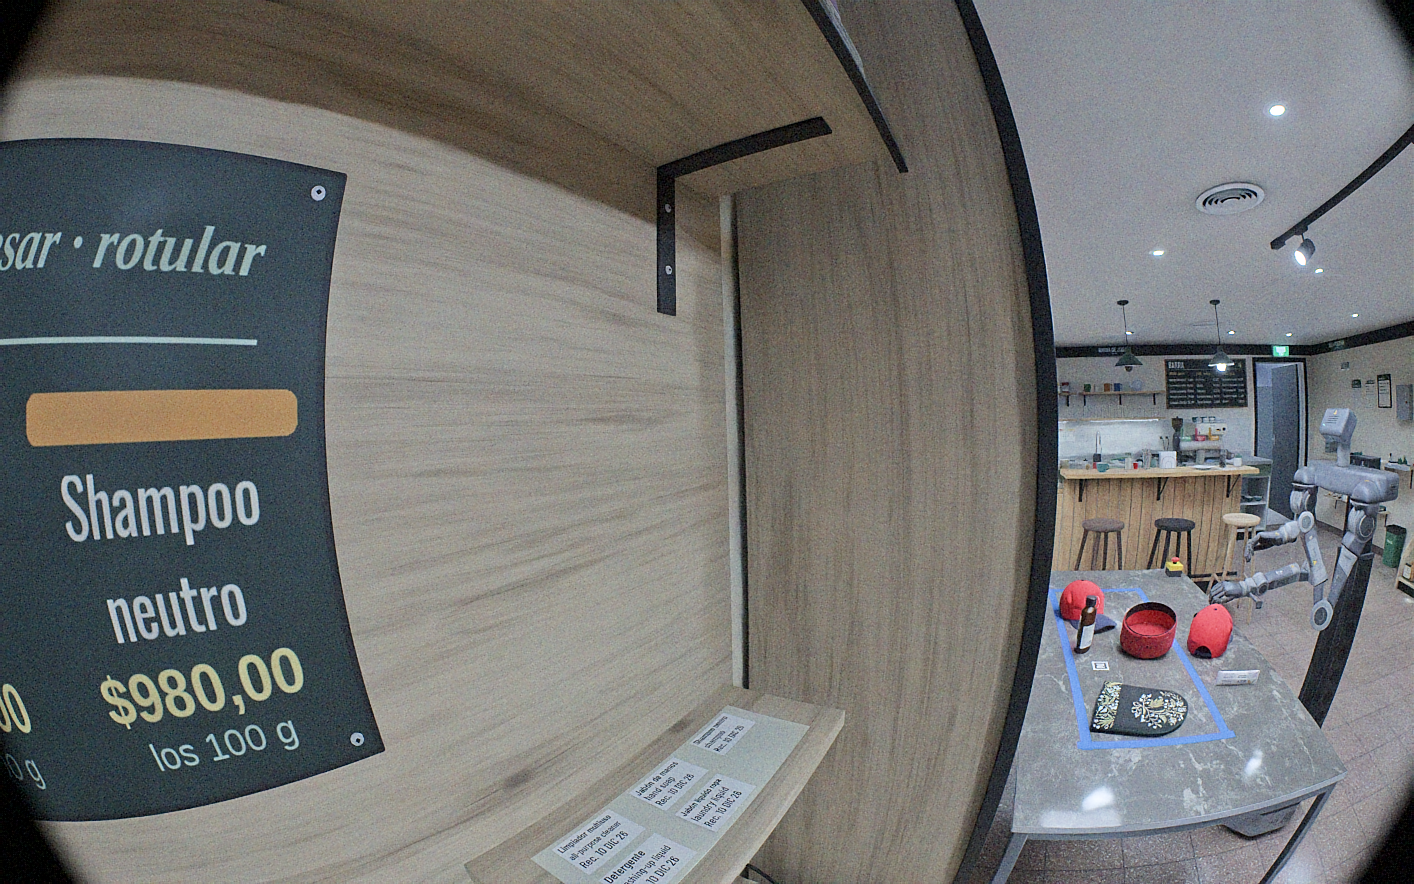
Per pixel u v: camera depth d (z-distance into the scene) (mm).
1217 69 441
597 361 352
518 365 291
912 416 465
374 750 175
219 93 108
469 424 260
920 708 455
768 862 555
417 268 228
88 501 71
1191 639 897
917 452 463
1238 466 2253
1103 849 851
